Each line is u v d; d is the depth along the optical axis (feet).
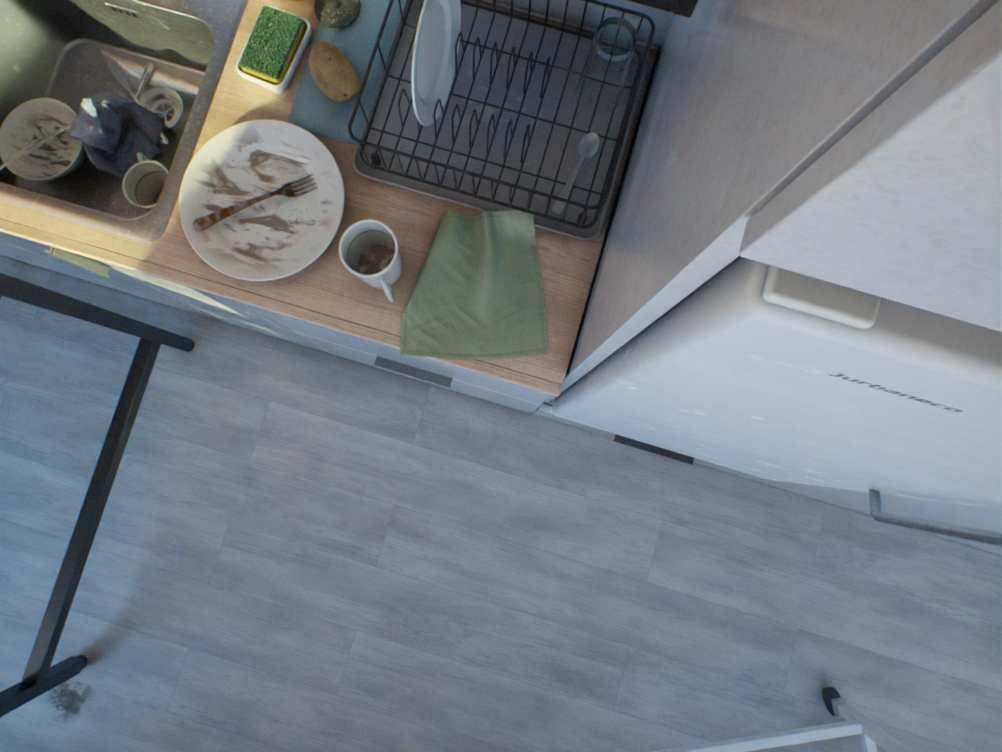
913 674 6.024
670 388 2.162
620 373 2.301
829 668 6.028
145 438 6.247
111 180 3.941
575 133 3.380
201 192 3.304
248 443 6.243
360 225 3.034
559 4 3.349
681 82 2.169
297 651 6.040
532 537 6.151
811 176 0.766
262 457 6.229
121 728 5.967
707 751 5.320
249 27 3.452
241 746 5.951
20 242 4.223
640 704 5.993
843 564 6.128
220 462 6.223
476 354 3.263
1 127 3.720
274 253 3.296
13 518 6.166
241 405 6.281
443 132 3.381
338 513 6.173
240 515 6.171
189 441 6.244
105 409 6.276
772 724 5.976
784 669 6.027
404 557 6.131
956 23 0.533
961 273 0.816
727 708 5.990
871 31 0.696
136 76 4.012
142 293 5.559
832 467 2.972
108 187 3.937
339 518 6.168
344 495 6.191
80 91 4.002
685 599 6.092
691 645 6.049
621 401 2.894
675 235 1.478
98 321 4.817
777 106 0.965
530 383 3.251
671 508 6.181
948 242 0.751
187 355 6.333
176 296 4.805
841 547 6.144
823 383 1.475
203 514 6.171
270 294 3.298
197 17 3.454
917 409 1.452
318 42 3.436
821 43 0.848
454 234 3.288
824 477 3.518
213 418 6.268
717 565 6.126
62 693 5.999
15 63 3.737
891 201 0.702
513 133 3.297
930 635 6.061
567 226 3.327
